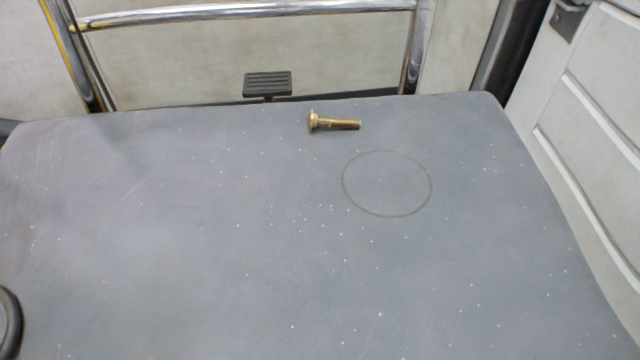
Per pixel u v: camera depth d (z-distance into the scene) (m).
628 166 0.371
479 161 0.345
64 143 0.370
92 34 0.879
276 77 0.750
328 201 0.317
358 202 0.316
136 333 0.248
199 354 0.240
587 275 0.270
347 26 0.957
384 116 0.389
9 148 0.370
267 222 0.304
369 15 0.941
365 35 0.983
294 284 0.270
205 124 0.385
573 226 0.470
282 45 0.975
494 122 0.380
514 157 0.349
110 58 0.939
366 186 0.327
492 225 0.300
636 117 0.356
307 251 0.286
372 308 0.257
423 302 0.260
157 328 0.251
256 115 0.394
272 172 0.340
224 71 1.014
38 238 0.297
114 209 0.315
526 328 0.245
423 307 0.257
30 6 0.794
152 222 0.306
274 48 0.979
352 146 0.361
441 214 0.307
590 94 0.414
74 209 0.316
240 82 1.048
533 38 0.549
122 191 0.328
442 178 0.332
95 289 0.268
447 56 0.900
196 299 0.263
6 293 0.255
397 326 0.249
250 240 0.293
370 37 0.990
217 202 0.318
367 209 0.311
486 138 0.366
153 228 0.302
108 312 0.257
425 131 0.373
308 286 0.269
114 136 0.375
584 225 0.448
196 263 0.283
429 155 0.351
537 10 0.487
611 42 0.373
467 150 0.355
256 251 0.287
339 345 0.242
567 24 0.430
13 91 0.958
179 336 0.248
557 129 0.485
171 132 0.377
